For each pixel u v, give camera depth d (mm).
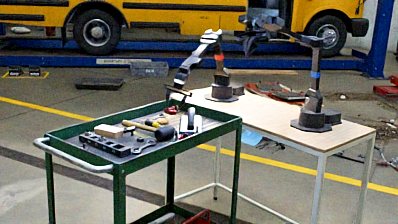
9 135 4326
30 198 3161
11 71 6678
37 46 8881
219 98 2659
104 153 1837
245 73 7424
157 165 3789
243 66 7829
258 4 9662
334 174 3757
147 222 2540
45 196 3197
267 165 3881
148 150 1887
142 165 1716
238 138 2230
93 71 7211
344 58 8235
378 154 4233
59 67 7401
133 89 6208
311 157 4095
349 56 8476
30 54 7380
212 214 3056
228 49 9458
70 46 8972
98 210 3040
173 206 2655
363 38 10758
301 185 3532
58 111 5113
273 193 3382
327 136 2130
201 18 7496
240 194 3062
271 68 8035
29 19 7096
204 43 2419
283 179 3624
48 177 1931
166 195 2914
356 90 6676
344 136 2140
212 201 3225
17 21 7093
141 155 1696
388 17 7300
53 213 2009
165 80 6806
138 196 3260
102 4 7753
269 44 9611
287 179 3627
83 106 5341
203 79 6974
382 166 3961
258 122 2293
